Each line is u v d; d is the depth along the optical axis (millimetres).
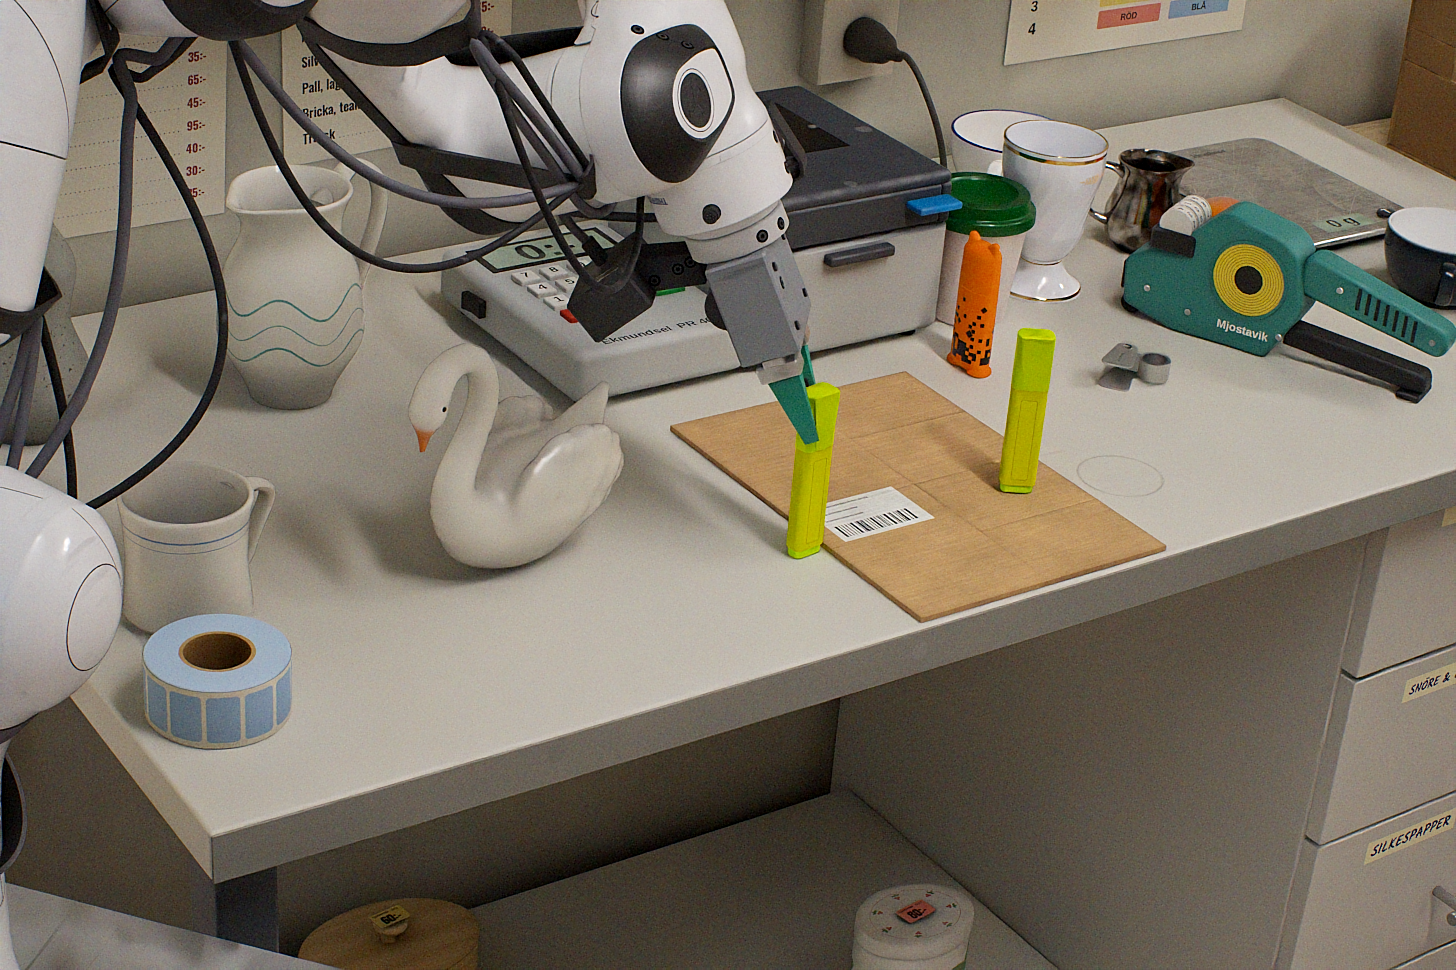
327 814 1516
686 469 1899
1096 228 2352
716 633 1707
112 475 1828
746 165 1652
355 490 1835
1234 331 2142
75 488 1290
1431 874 2293
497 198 1505
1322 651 2118
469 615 1703
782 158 1681
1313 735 2146
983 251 2024
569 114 1553
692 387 2014
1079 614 1813
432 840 2492
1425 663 2143
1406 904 2291
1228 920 2280
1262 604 2167
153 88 2000
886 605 1753
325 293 1882
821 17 2300
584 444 1730
